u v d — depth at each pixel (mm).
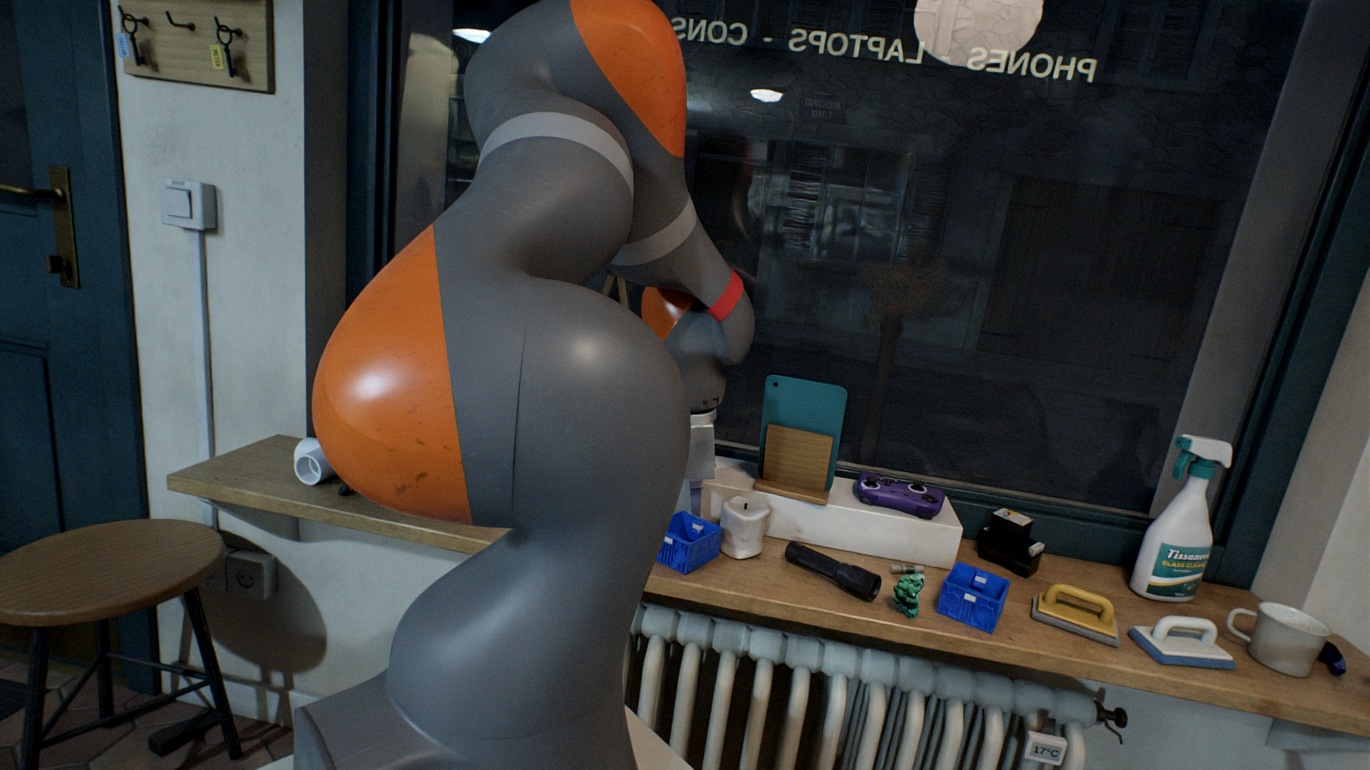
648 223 768
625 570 432
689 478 999
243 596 1320
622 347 404
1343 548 985
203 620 1178
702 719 1216
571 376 382
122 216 1170
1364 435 956
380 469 375
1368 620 1001
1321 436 1029
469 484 380
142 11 1076
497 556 474
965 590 894
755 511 1001
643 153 709
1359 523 974
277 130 1101
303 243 1137
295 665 1337
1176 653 863
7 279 1251
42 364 1290
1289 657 871
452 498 387
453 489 382
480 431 369
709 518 1091
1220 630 971
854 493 1116
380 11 1142
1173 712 1078
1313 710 818
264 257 1154
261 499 991
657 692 1086
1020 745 1005
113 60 1117
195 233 1151
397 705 440
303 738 425
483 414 368
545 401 376
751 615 1156
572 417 381
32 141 1180
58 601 987
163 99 1121
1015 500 1167
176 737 1275
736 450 1228
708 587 909
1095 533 1141
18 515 1379
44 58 1142
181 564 1114
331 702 441
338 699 445
